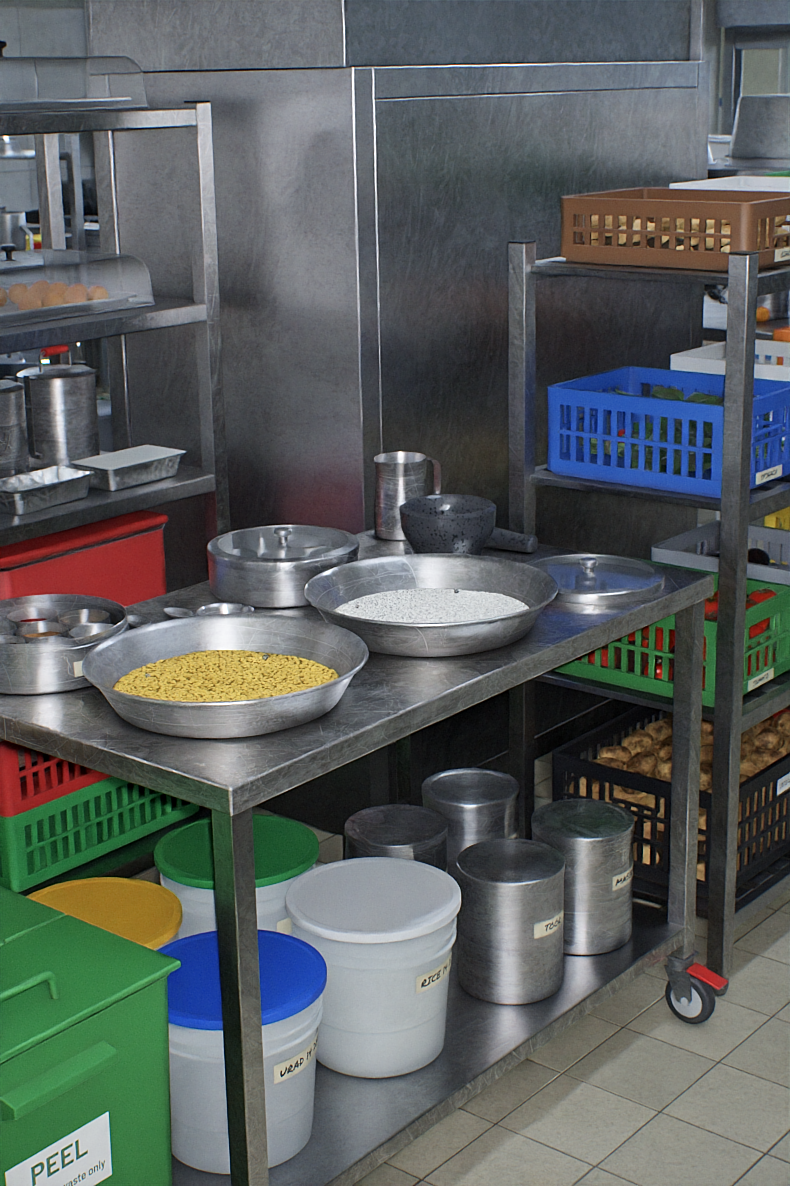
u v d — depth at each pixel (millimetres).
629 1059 3197
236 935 2287
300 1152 2597
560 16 3919
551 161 3895
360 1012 2745
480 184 3713
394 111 3465
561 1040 3264
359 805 3790
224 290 3699
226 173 3620
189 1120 2548
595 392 3315
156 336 3861
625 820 3170
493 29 3743
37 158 3798
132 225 3830
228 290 3691
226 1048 2353
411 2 3527
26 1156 2103
